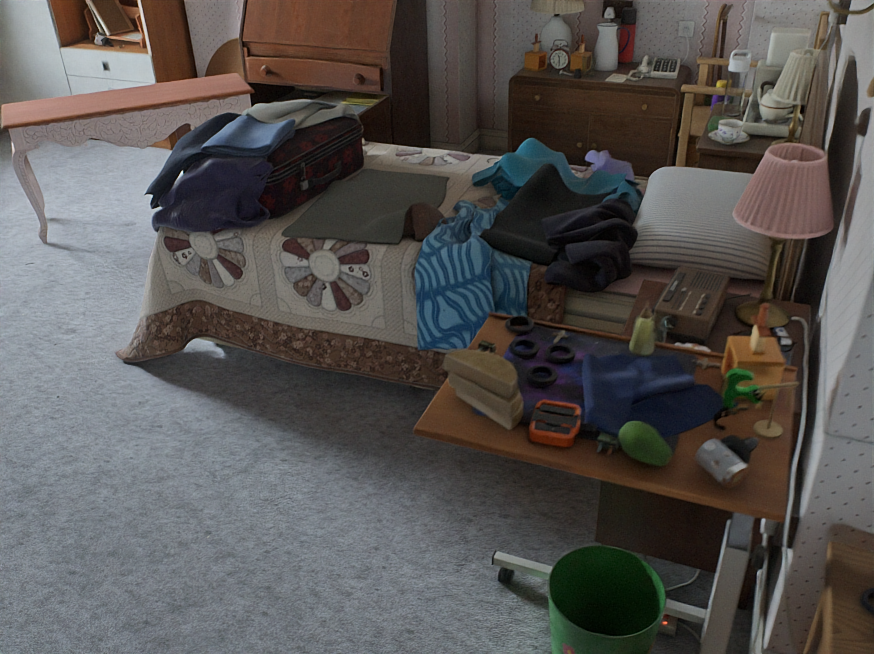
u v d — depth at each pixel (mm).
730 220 2324
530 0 4247
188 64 4859
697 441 1359
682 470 1300
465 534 2208
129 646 1934
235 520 2274
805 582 1623
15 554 2188
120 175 4535
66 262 3647
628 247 2268
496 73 4511
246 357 2964
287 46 4071
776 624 1706
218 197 2623
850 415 1407
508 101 4113
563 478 2384
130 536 2233
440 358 2544
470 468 2430
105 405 2740
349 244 2509
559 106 4030
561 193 2700
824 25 3319
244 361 2942
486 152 4697
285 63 4075
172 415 2684
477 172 2908
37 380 2874
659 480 1282
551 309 2294
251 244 2596
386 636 1939
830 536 1547
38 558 2174
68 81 4862
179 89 3894
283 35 4052
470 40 4354
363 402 2718
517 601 2016
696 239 2264
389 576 2092
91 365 2945
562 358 1544
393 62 3919
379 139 3977
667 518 1903
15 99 5096
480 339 1640
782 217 1709
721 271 2243
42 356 3004
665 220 2342
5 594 2075
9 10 4761
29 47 4844
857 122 1693
